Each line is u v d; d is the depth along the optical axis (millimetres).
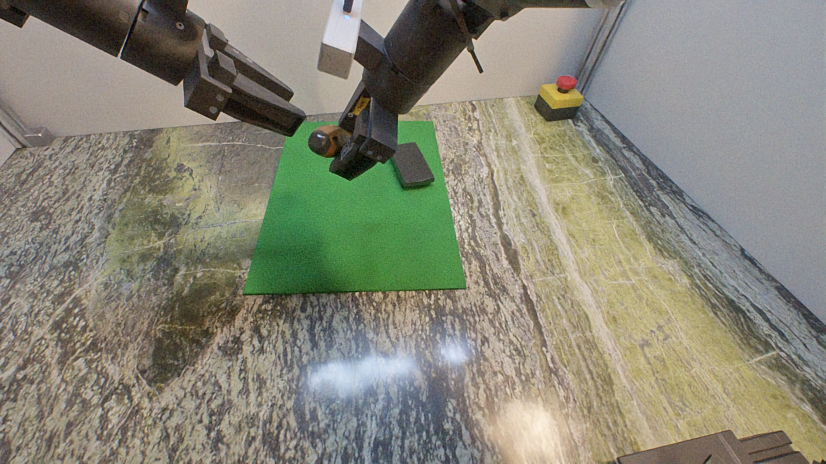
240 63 302
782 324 449
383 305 458
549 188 613
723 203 550
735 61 508
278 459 345
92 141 681
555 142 703
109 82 628
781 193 476
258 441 355
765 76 476
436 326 440
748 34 489
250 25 599
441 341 427
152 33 226
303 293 467
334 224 544
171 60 240
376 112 292
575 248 526
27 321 436
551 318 450
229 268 492
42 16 204
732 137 525
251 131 712
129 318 441
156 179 612
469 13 268
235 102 278
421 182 586
